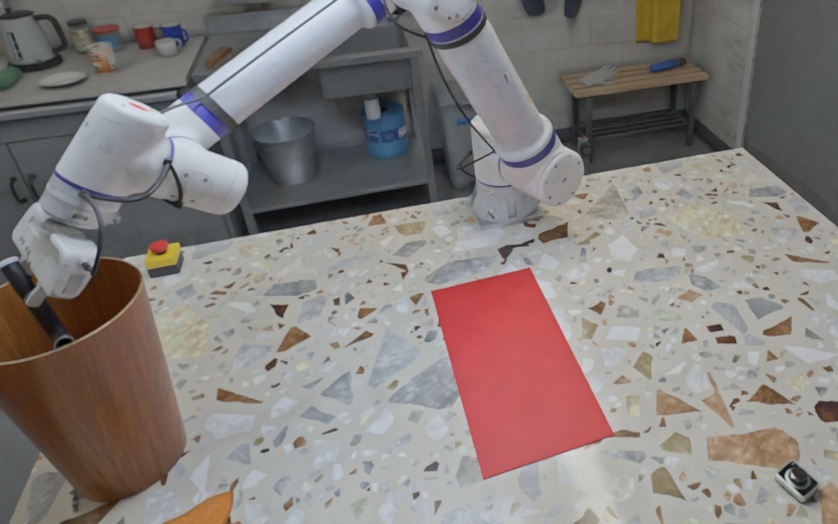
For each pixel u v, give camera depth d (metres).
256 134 3.114
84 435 1.051
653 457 1.226
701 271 1.705
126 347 1.047
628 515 1.127
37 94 2.434
